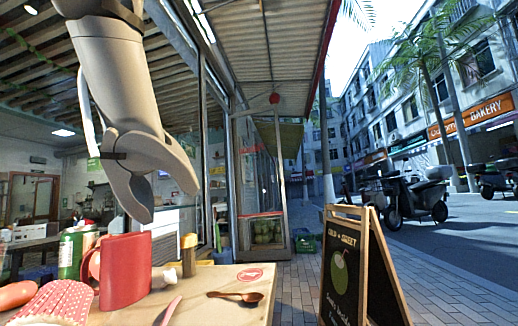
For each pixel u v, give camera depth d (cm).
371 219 74.1
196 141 459.3
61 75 227.7
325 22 189.8
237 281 31.1
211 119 409.7
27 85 241.4
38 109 297.8
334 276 93.4
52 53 194.2
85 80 17.7
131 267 27.6
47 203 527.2
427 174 366.3
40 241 129.5
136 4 16.6
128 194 20.1
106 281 26.1
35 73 217.2
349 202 603.5
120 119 18.1
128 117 18.3
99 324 22.7
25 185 581.0
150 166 20.4
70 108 273.2
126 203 20.4
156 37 199.7
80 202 492.3
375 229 73.1
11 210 581.4
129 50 17.0
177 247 148.7
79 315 18.5
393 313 76.4
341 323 81.7
